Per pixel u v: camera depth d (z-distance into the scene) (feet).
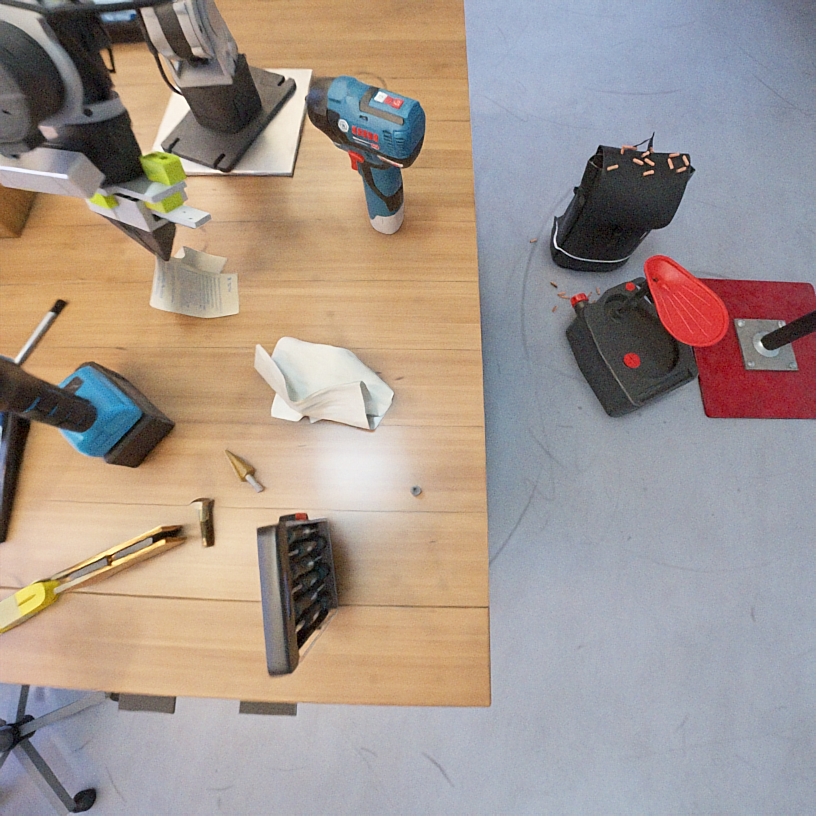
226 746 3.589
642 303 4.223
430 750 3.576
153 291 1.450
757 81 5.971
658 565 4.008
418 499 1.453
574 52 6.132
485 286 4.921
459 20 2.191
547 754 3.554
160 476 1.482
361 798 3.470
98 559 1.276
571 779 3.493
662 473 4.269
